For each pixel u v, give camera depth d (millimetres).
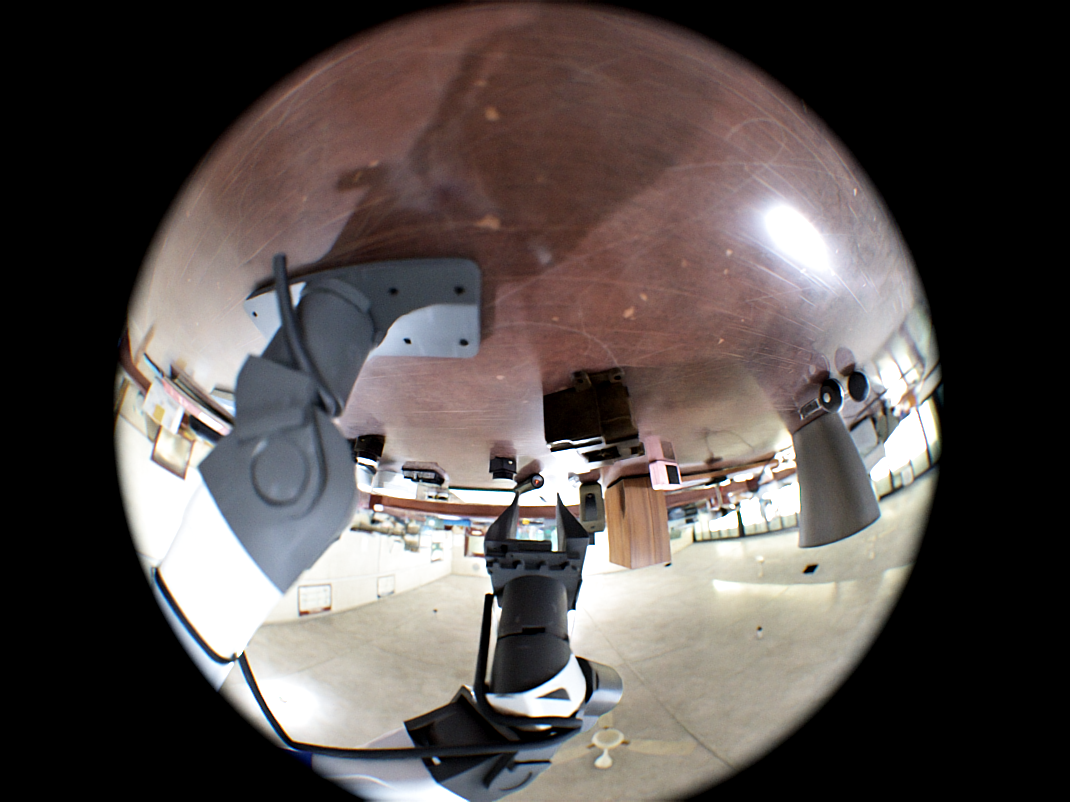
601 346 163
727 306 117
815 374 159
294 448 58
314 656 951
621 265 106
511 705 67
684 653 1554
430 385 205
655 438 322
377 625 2419
